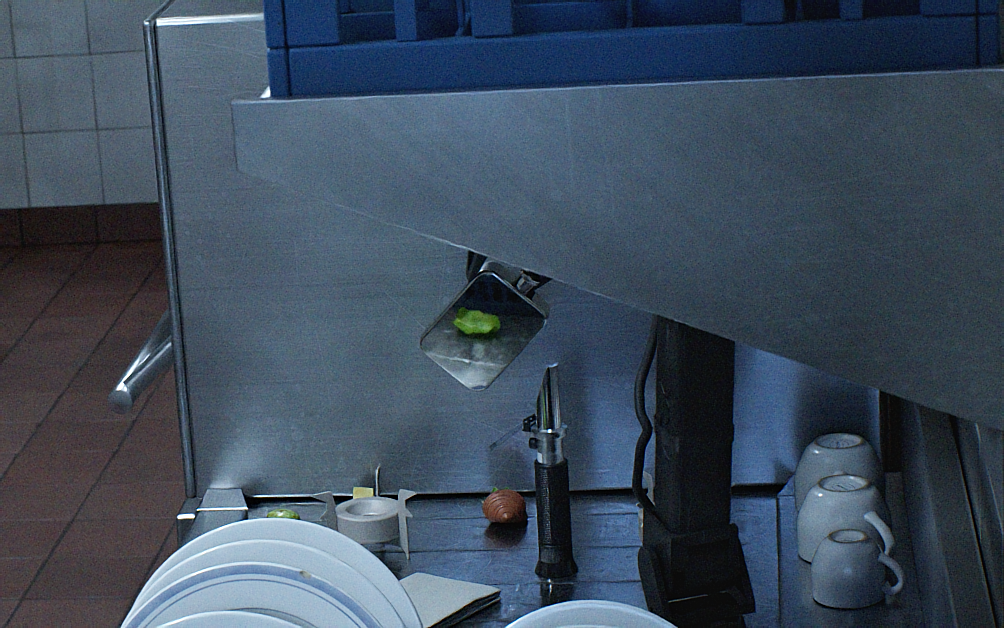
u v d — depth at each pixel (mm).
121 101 7557
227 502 2876
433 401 2856
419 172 1586
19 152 7647
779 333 1569
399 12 1585
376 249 2828
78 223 7667
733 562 2342
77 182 7637
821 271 1556
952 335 1550
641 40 1560
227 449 2912
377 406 2869
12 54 7582
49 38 7551
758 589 2565
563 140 1566
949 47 1528
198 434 2913
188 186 2849
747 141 1546
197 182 2846
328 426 2884
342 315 2852
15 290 7275
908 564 2539
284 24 1599
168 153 2845
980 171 1525
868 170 1537
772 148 1544
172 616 2090
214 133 2830
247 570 2080
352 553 2153
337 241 2833
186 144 2838
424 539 2773
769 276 1562
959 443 2388
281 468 2905
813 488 2575
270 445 2901
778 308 1566
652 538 2362
